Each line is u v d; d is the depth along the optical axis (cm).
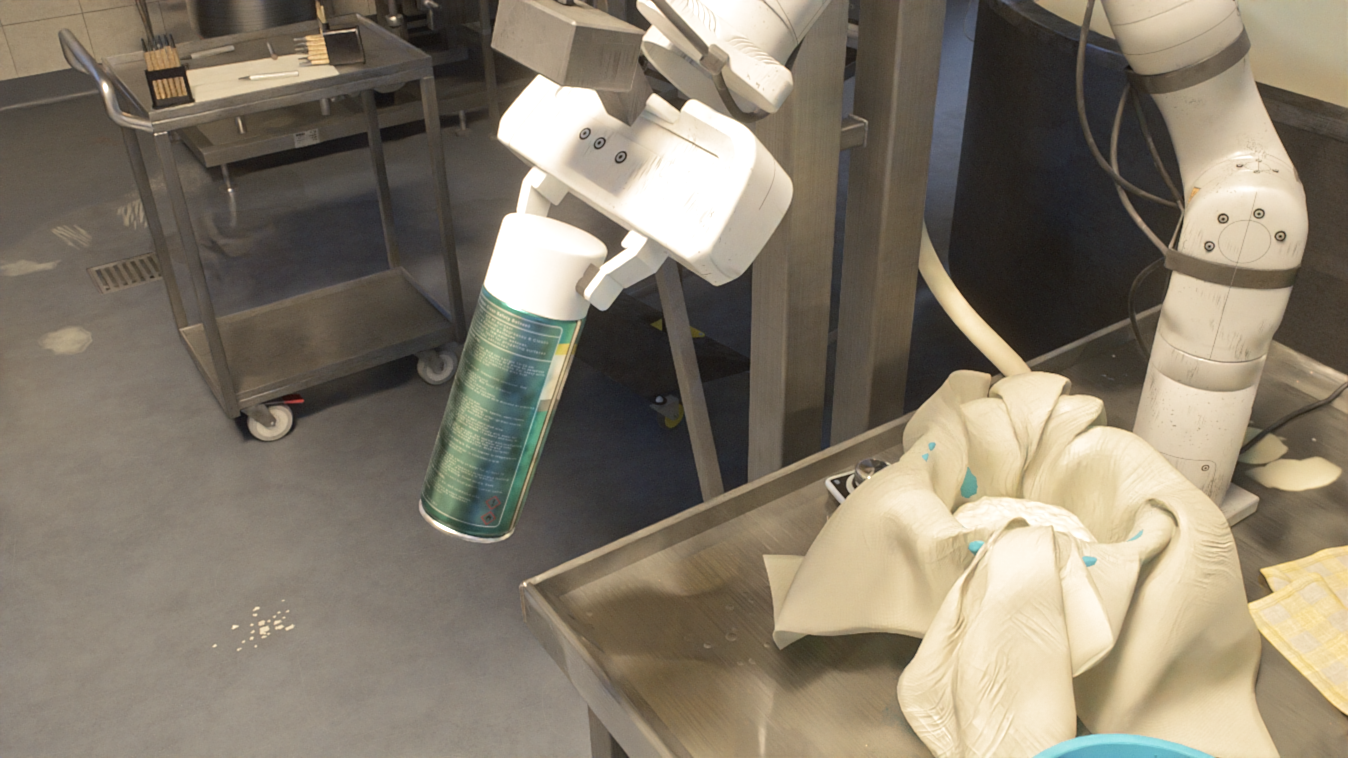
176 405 286.1
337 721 202.3
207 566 236.5
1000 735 81.9
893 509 90.8
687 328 151.1
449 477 68.5
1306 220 94.0
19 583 233.3
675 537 110.5
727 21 63.8
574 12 59.0
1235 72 94.5
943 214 369.8
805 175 107.4
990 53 262.3
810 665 98.1
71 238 366.5
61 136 441.5
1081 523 97.8
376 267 346.1
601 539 241.3
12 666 214.5
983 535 86.6
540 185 69.5
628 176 64.7
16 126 451.4
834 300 324.3
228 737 199.8
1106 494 97.4
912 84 109.9
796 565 108.2
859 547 91.6
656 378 270.9
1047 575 81.0
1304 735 91.5
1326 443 123.1
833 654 99.1
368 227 369.4
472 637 218.5
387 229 302.4
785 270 112.1
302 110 416.6
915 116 112.0
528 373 66.1
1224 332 99.7
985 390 104.6
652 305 323.8
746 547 110.5
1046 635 81.7
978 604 86.1
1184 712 92.0
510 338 65.3
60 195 394.9
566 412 280.5
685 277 324.4
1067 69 233.1
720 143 61.7
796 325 115.8
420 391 289.4
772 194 61.8
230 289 336.1
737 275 62.4
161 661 214.9
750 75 60.4
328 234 365.6
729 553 109.8
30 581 233.7
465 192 390.9
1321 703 94.2
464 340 282.7
